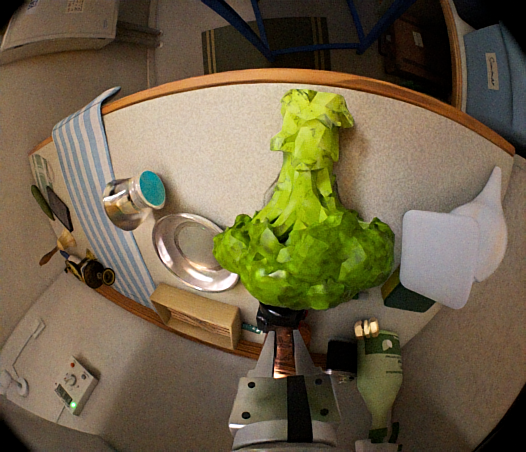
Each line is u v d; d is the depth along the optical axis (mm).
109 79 639
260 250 111
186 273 332
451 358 158
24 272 391
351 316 300
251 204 237
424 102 120
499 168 97
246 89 167
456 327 179
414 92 119
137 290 471
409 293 203
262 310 248
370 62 640
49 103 384
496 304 104
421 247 162
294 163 131
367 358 261
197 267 329
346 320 309
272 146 139
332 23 576
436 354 202
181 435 232
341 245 99
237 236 135
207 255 305
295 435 63
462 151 124
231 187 232
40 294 462
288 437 62
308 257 97
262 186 221
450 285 124
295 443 59
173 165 236
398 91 125
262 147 197
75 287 545
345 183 192
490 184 107
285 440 62
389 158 164
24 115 286
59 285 534
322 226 98
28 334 298
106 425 193
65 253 537
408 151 152
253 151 202
